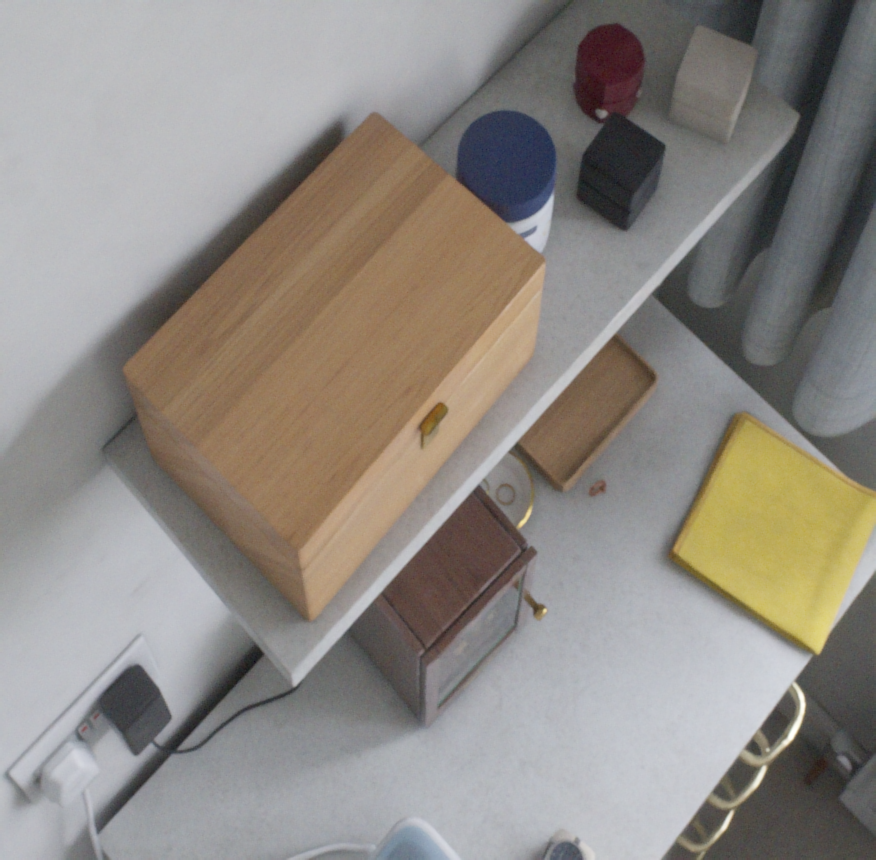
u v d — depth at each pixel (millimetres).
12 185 699
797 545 1401
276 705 1330
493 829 1283
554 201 1005
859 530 1402
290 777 1301
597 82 1005
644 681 1346
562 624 1369
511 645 1359
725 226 1277
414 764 1308
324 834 1279
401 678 1279
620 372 1482
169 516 895
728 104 997
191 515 896
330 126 910
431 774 1304
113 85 716
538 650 1357
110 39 694
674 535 1411
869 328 1177
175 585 1136
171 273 861
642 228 997
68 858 1300
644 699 1338
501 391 933
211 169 830
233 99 807
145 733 1152
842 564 1386
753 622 1373
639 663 1353
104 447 919
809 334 1603
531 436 1447
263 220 912
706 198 1009
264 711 1327
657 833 1284
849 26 1018
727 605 1380
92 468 922
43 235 741
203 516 896
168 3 713
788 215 1189
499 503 1419
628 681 1345
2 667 983
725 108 1001
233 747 1312
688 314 1779
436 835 1174
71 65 682
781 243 1216
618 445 1454
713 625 1371
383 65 919
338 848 1268
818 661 2051
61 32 664
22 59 654
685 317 1789
